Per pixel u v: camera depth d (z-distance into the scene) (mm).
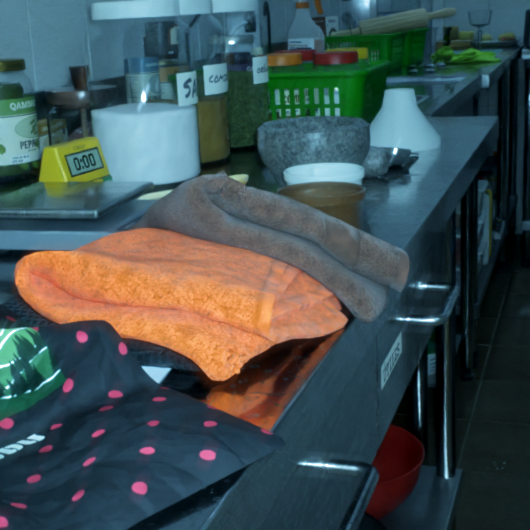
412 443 1806
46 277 622
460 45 4231
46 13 1660
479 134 1548
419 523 1745
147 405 504
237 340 578
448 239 1779
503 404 2720
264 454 467
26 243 899
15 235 899
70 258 605
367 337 726
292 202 682
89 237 881
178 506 436
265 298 576
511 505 2182
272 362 605
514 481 2289
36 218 894
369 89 1751
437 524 1738
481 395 2788
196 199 658
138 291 588
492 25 4419
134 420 490
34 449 490
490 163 4479
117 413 502
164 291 583
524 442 2484
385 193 1115
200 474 446
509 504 2186
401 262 694
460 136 1536
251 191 673
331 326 649
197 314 585
